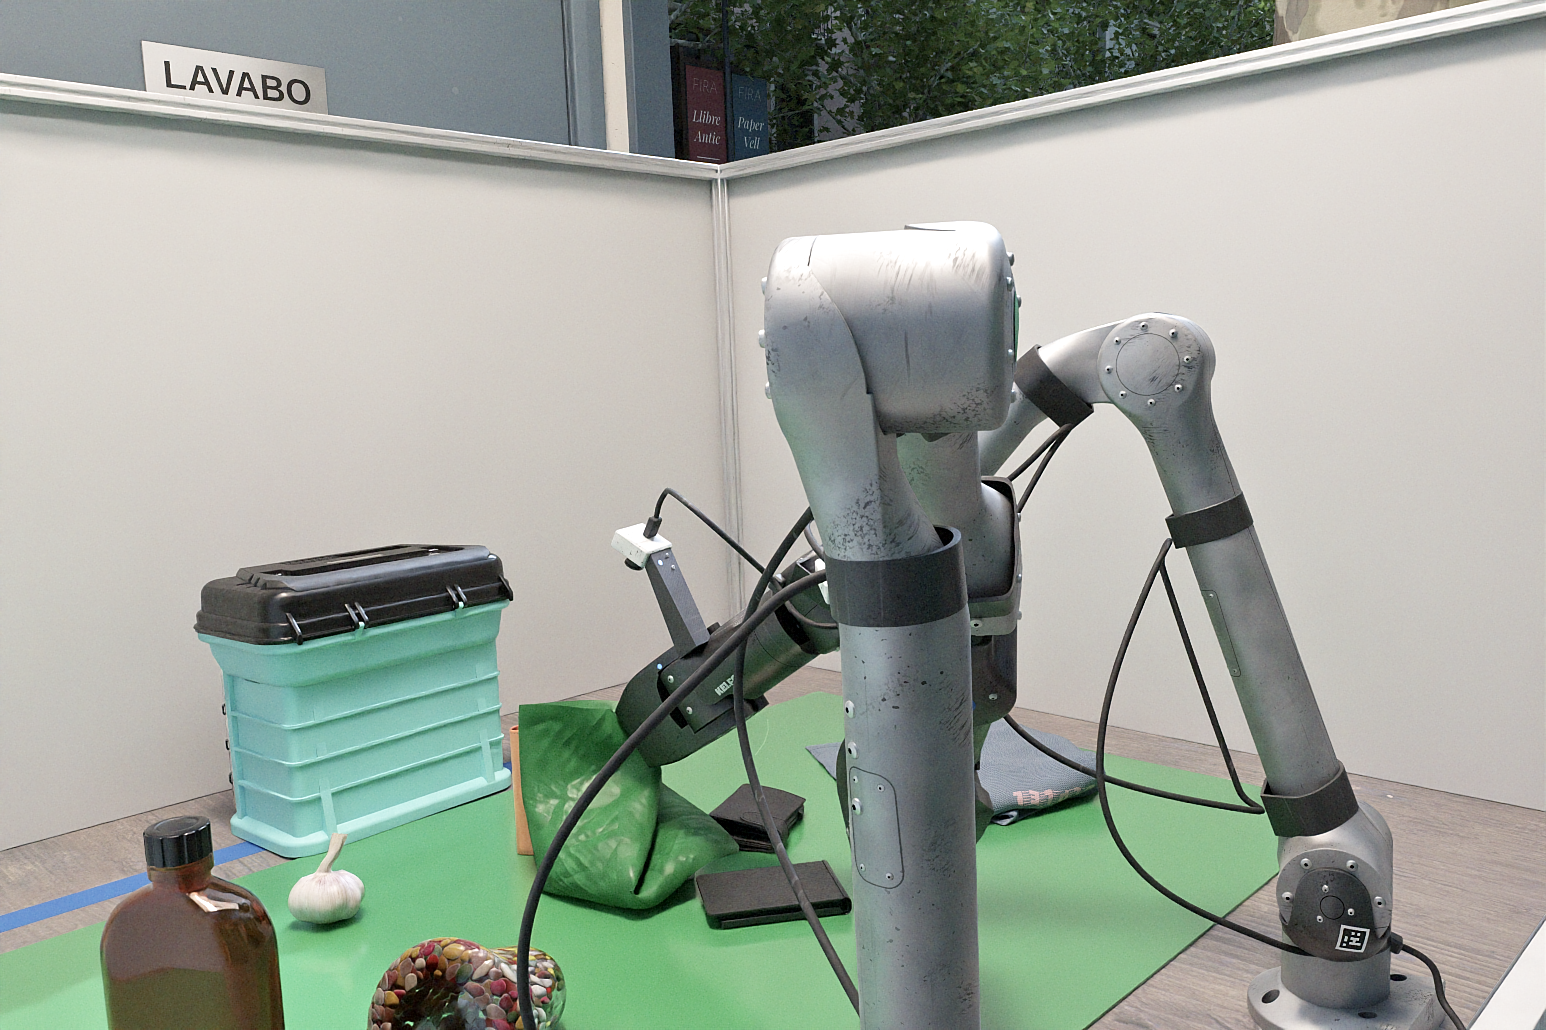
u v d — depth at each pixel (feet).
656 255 5.661
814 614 2.964
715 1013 2.708
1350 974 2.493
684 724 3.296
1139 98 4.362
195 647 4.262
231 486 4.319
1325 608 4.102
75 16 4.413
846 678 1.349
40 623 3.909
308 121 4.391
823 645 2.974
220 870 3.645
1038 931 3.038
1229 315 4.220
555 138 5.900
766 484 5.927
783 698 5.308
